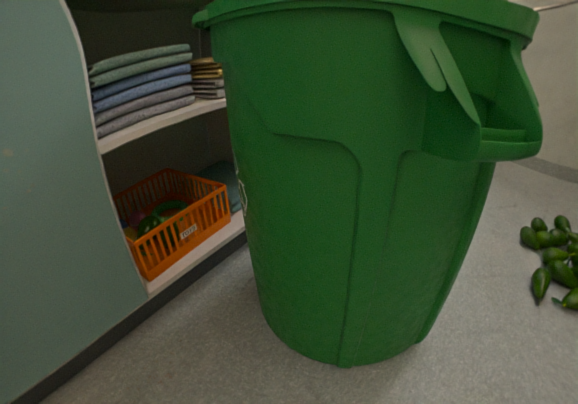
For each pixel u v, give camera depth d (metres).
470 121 0.229
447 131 0.264
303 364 0.634
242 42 0.320
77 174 0.424
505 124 0.303
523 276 0.803
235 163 0.519
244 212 0.558
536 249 0.896
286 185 0.409
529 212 1.150
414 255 0.425
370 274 0.421
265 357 0.651
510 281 0.794
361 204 0.362
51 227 0.395
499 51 0.266
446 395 0.514
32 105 0.323
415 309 0.515
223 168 1.154
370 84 0.283
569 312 0.649
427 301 0.521
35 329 0.397
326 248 0.433
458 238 0.454
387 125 0.304
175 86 0.701
